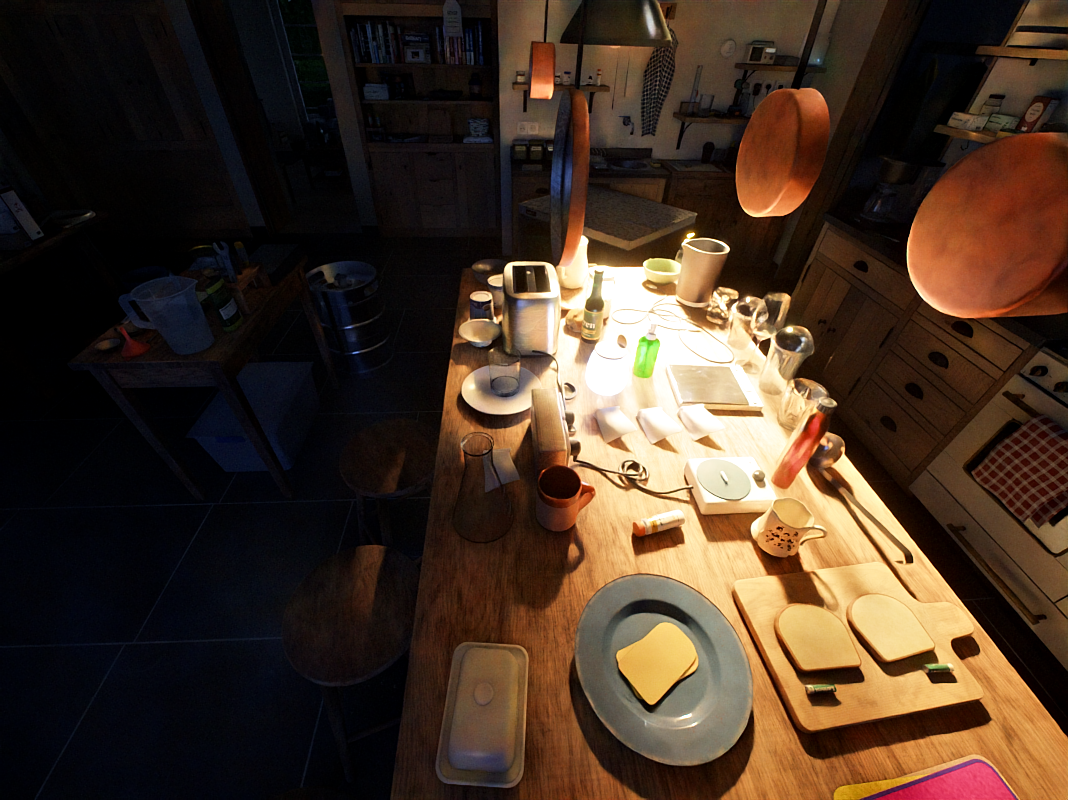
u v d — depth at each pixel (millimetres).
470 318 1394
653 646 664
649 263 1669
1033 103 1855
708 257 1391
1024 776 554
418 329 3097
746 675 626
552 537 817
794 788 545
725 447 1004
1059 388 1386
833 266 2428
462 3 3290
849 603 708
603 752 572
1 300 3317
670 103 3389
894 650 645
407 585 1028
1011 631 1578
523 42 3090
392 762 1266
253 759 1260
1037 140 385
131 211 4124
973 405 1705
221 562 1728
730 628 676
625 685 628
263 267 1743
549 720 598
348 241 4337
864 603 700
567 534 822
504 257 4105
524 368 1185
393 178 4082
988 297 436
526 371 1178
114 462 2106
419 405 2476
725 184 3420
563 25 3039
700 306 1517
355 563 1068
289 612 972
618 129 3490
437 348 2918
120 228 4219
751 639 684
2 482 1995
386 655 910
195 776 1225
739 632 692
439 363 2789
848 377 2342
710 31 3103
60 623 1530
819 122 727
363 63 3547
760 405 1092
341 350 2502
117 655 1459
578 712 606
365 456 1335
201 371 1493
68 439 2215
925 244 501
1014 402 1486
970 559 1764
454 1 3270
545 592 736
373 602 997
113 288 2879
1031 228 394
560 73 3224
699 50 3174
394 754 1280
